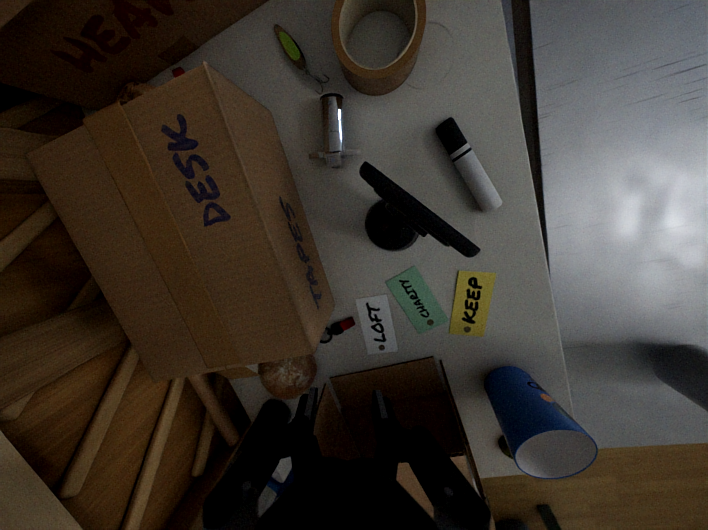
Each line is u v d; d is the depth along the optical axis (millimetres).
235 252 250
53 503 264
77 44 259
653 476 1228
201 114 217
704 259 416
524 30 382
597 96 377
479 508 113
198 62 327
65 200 262
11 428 286
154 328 293
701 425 496
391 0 266
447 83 294
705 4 333
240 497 120
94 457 331
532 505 1391
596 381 503
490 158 309
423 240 349
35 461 295
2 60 247
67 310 353
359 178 339
